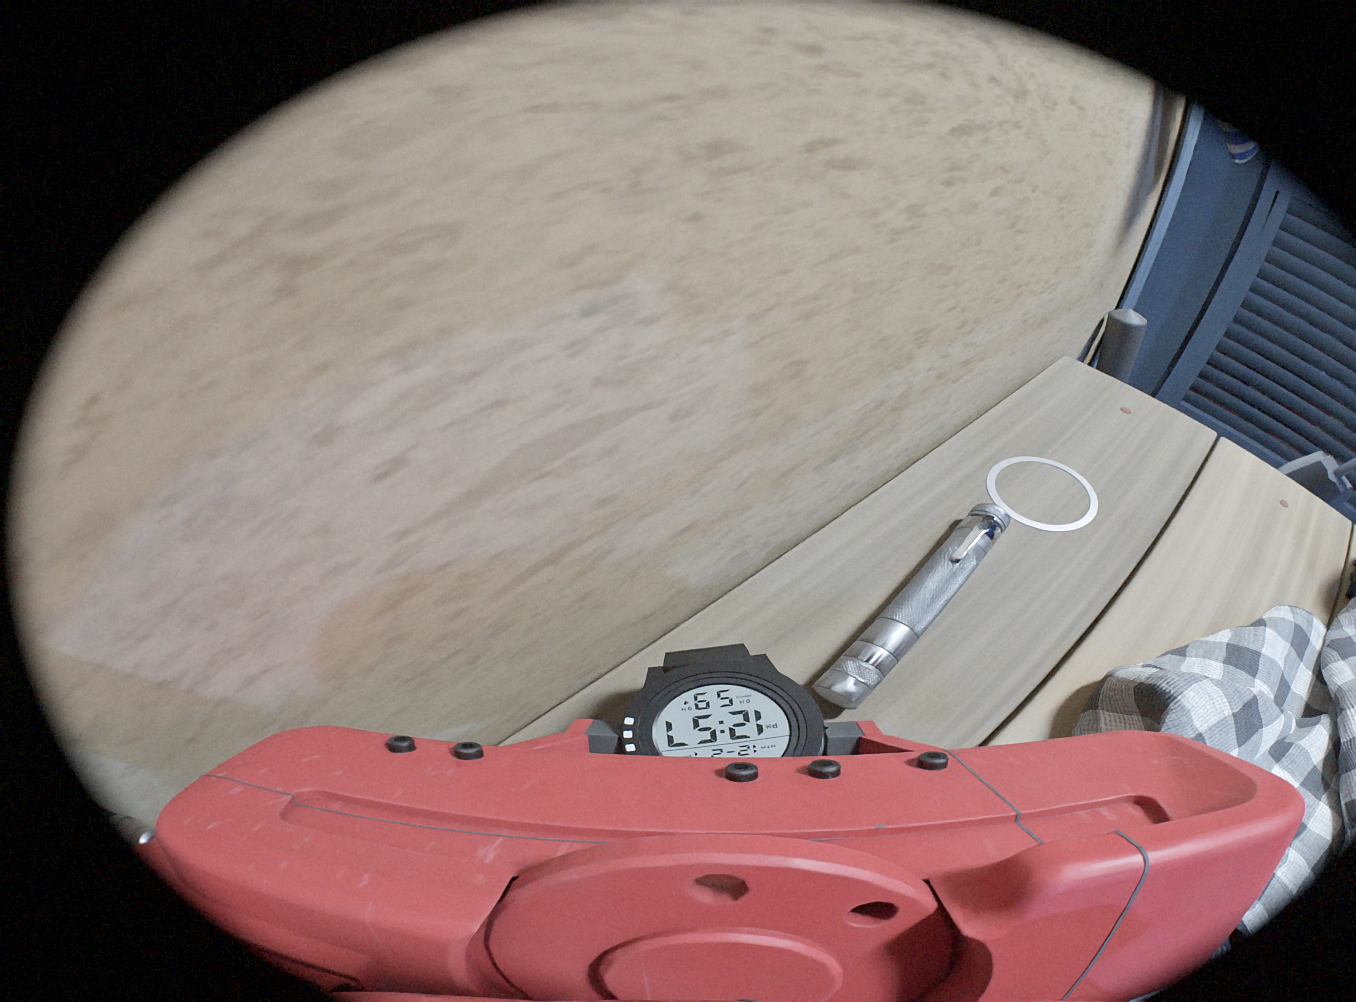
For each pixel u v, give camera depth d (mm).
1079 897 50
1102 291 356
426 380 96
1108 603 249
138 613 76
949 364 256
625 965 56
